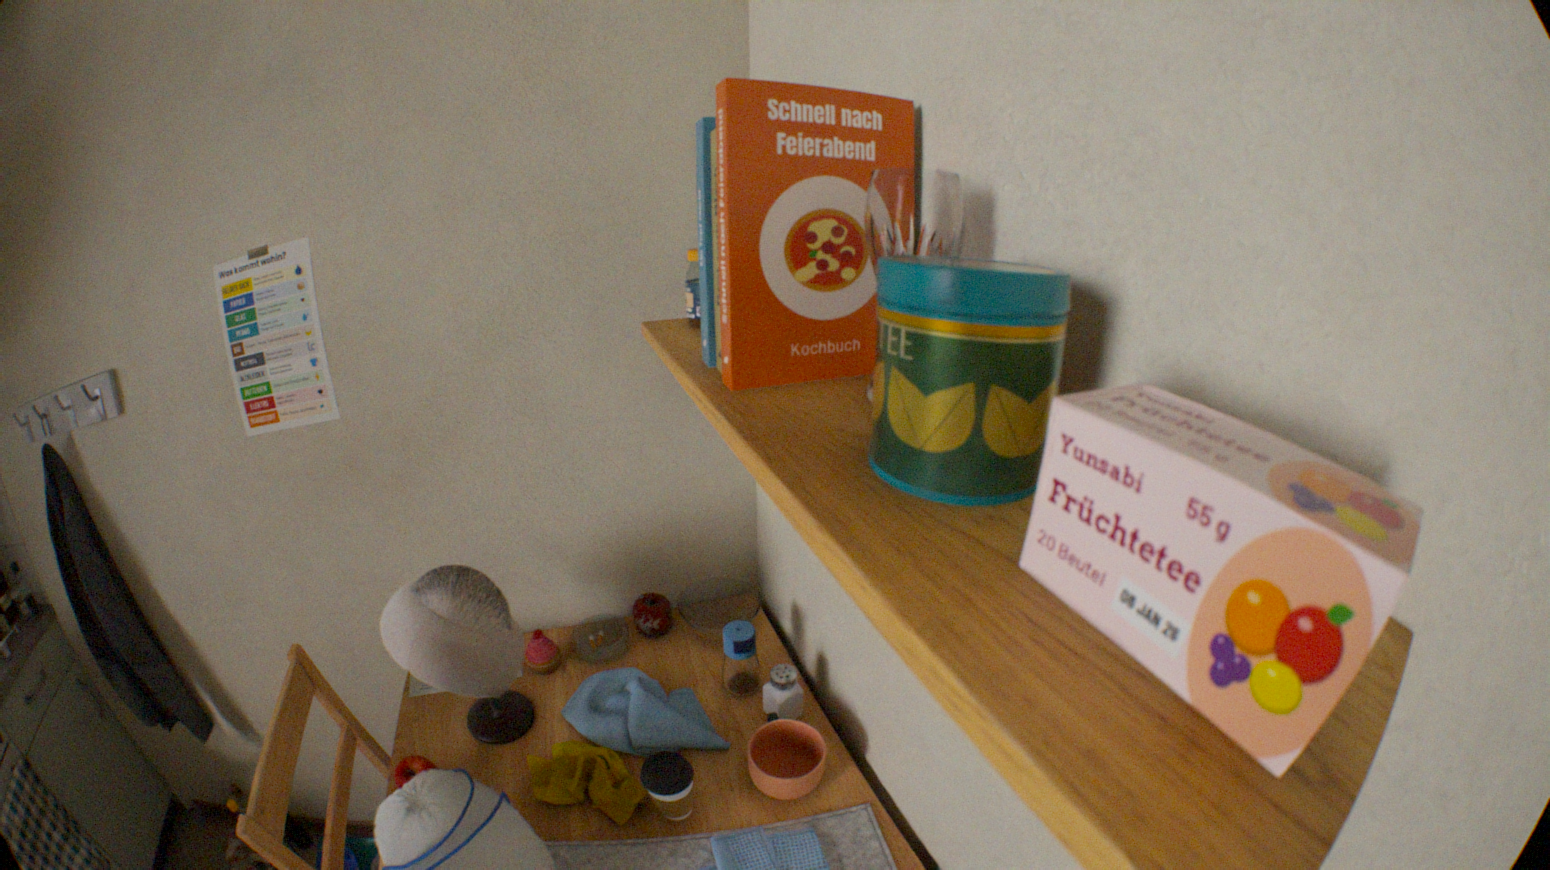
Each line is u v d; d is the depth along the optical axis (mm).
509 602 903
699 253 474
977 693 139
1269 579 96
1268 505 97
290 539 706
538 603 924
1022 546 211
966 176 374
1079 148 270
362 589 786
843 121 380
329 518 729
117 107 300
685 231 810
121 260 415
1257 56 140
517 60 628
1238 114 165
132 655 475
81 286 367
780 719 672
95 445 455
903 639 174
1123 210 252
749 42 734
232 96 443
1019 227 335
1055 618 166
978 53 325
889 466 267
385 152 601
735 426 350
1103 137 251
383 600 808
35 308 288
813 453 308
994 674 145
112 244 393
